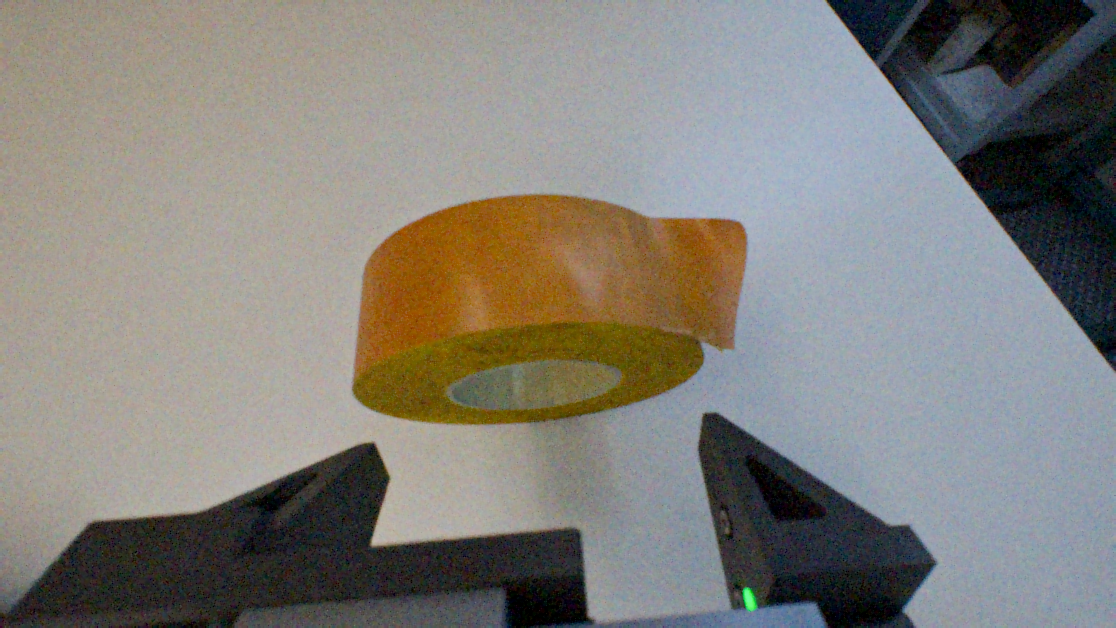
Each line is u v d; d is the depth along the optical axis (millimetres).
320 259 261
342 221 272
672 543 203
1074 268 1224
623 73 338
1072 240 1265
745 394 233
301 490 97
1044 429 230
